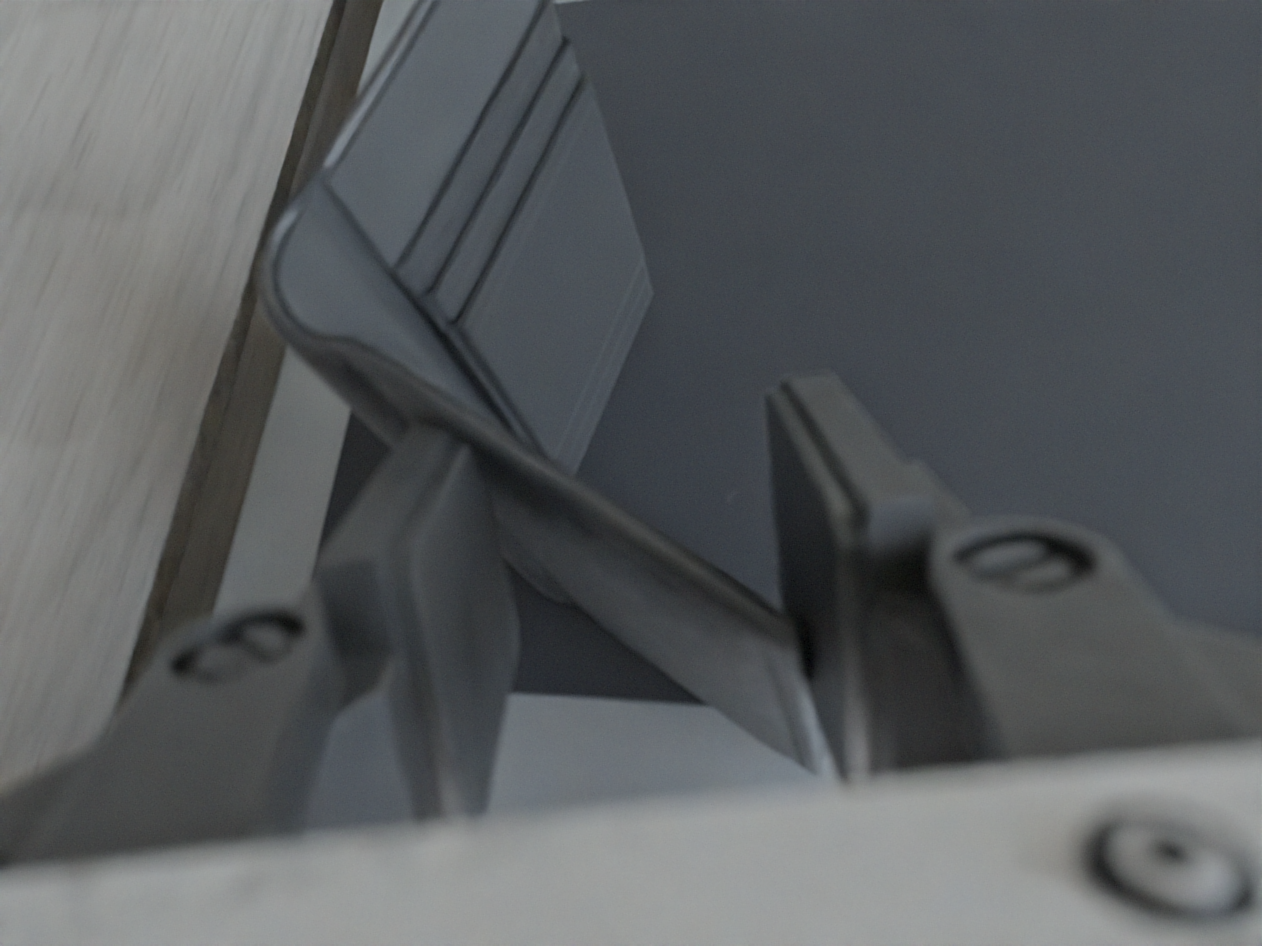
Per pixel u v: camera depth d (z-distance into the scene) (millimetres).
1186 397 195
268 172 274
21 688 191
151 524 227
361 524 77
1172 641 52
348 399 119
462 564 90
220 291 252
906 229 227
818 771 171
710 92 259
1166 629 54
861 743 77
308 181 119
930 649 64
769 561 199
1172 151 221
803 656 87
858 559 72
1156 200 216
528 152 157
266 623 70
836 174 238
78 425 205
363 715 67
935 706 65
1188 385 196
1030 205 222
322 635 65
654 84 264
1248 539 181
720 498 208
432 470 90
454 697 81
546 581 187
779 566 111
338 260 127
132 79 221
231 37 257
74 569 204
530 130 156
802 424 91
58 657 200
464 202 147
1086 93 232
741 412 216
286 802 52
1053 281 213
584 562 110
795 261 230
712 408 218
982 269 218
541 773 195
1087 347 205
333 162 120
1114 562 61
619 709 197
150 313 227
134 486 222
